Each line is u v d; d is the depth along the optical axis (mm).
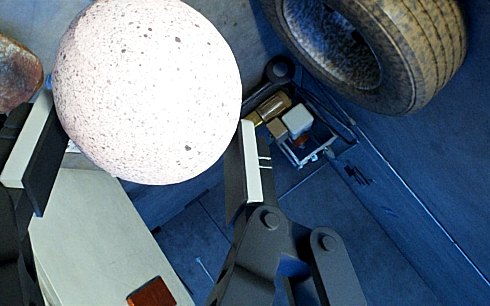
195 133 88
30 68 427
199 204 6629
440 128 1794
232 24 1862
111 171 95
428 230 3373
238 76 102
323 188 6283
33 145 90
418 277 5809
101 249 777
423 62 1076
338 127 3842
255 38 2194
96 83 76
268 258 89
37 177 90
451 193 2242
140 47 76
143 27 77
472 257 2733
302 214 6279
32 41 463
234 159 117
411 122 2059
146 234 1015
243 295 76
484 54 1177
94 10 80
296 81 3793
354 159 4230
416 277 5814
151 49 76
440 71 1143
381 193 4159
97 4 82
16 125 97
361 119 2894
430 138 1976
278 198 6357
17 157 86
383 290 5870
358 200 6151
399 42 1041
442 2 1016
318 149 4026
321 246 96
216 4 1612
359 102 1690
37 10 429
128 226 953
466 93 1407
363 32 1125
